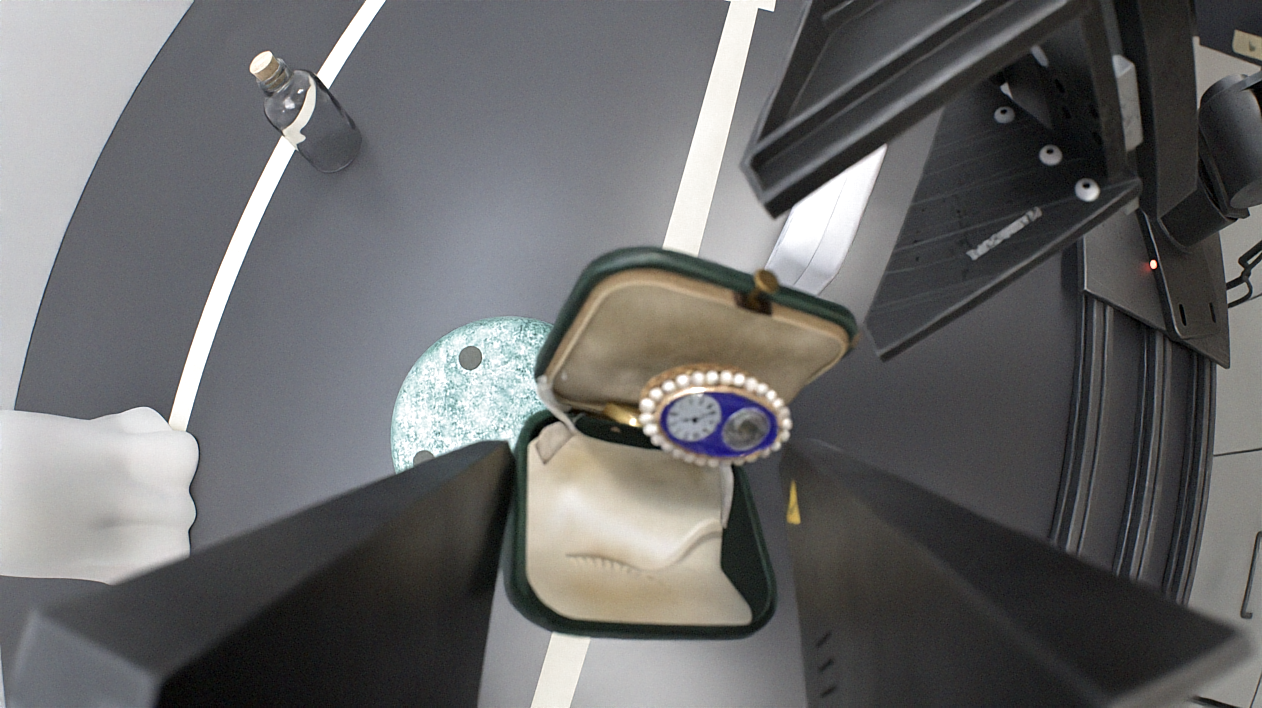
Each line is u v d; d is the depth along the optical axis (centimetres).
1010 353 28.5
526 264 30.8
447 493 8.1
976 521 5.6
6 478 15.3
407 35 35.1
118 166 35.2
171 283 32.1
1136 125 8.0
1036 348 28.5
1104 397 25.6
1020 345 28.6
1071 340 28.5
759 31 33.7
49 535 17.7
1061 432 27.4
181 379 30.5
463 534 8.7
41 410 30.8
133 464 25.0
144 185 34.3
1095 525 26.0
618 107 32.7
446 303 30.6
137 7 32.7
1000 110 11.9
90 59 30.1
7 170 25.2
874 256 30.1
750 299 9.8
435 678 7.0
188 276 32.1
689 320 10.2
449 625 7.7
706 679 25.9
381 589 5.8
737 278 9.6
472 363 26.6
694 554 13.9
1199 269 25.3
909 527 5.6
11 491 15.5
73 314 32.4
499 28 34.7
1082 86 8.0
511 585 10.3
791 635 26.2
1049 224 10.1
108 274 32.8
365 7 36.2
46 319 32.6
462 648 8.2
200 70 36.6
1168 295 25.1
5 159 24.6
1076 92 8.4
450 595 7.9
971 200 11.9
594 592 11.4
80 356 31.5
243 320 31.1
